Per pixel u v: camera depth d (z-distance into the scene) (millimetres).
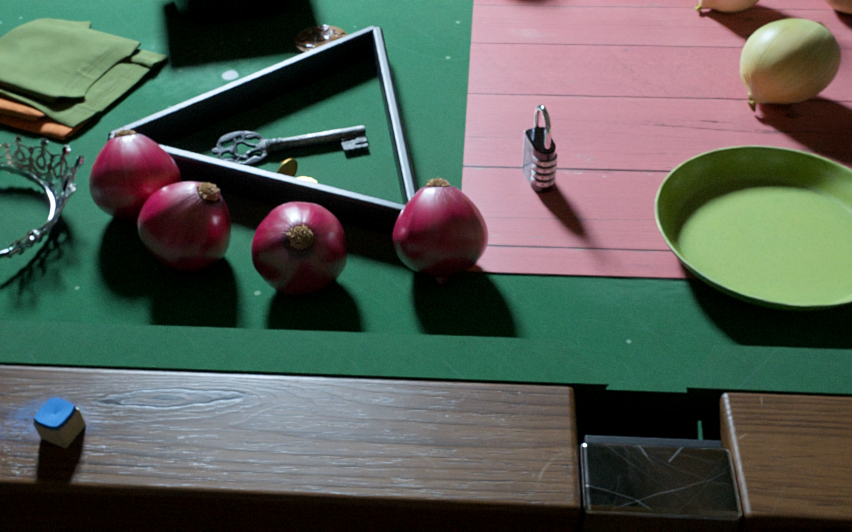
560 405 671
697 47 1073
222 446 650
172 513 642
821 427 654
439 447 647
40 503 643
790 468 631
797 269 810
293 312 794
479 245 783
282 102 1012
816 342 761
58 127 973
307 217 765
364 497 621
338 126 980
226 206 812
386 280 819
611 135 958
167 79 1047
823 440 646
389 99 954
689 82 1024
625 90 1015
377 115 993
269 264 767
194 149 956
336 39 1088
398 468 635
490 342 714
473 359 703
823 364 694
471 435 654
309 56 1015
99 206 844
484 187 903
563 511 613
